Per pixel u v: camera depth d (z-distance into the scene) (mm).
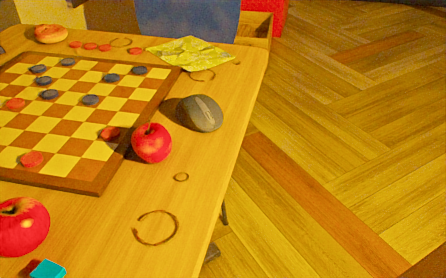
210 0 1379
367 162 1719
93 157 596
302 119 1991
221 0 1369
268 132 1899
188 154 621
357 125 1949
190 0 1393
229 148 633
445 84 2289
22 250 444
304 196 1551
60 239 485
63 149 612
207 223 506
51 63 856
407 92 2213
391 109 2068
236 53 926
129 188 558
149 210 525
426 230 1413
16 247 436
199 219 512
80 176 562
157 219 512
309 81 2316
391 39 2827
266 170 1675
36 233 448
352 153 1770
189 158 613
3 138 635
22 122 672
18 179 558
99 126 662
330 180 1626
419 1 3418
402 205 1512
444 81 2318
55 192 552
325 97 2167
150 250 472
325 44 2753
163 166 597
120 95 746
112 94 749
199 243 481
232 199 1537
